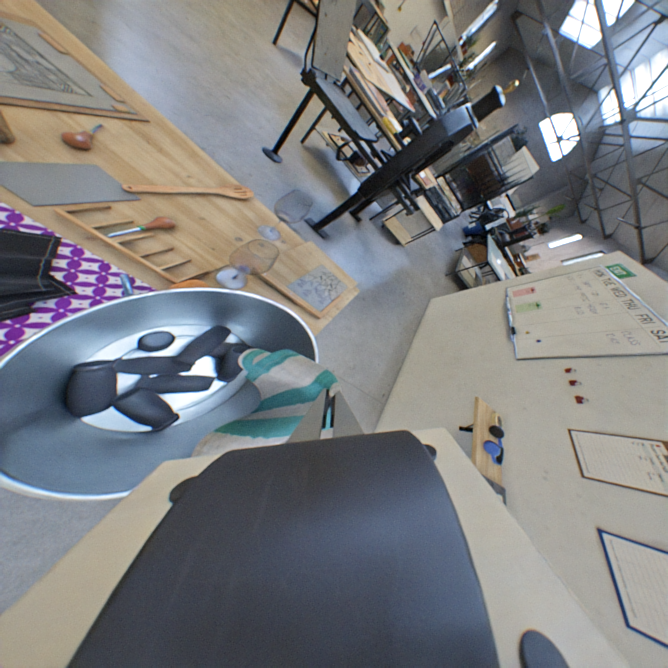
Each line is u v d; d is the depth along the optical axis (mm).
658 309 1314
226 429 177
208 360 450
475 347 1850
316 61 1274
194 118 1498
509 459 1059
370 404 1701
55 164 399
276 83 2363
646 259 8103
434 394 1643
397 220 3389
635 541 700
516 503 916
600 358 1244
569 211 15462
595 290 1689
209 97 1653
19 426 185
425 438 71
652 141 8899
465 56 9839
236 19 2260
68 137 411
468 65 10816
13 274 323
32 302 325
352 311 1932
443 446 67
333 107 1382
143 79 1343
